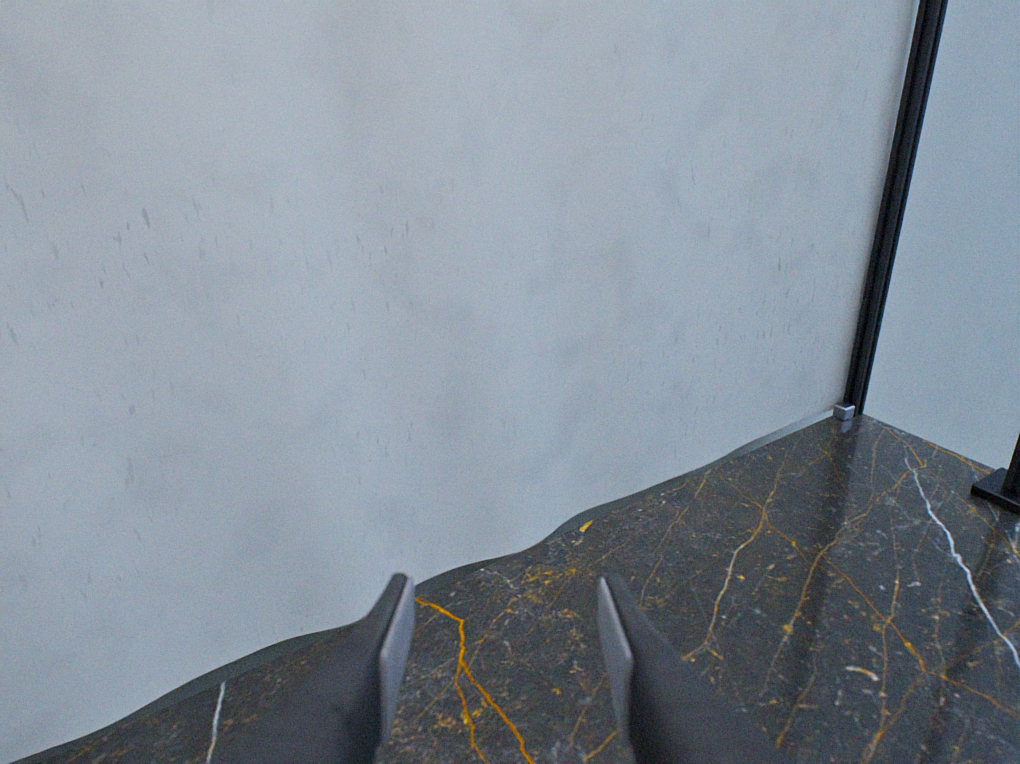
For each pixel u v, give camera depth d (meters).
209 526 0.508
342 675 0.097
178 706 0.521
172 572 0.507
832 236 0.779
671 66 0.580
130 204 0.407
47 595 0.457
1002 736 0.478
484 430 0.602
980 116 0.981
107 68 0.378
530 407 0.622
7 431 0.416
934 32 0.705
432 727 0.498
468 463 0.610
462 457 0.605
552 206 0.570
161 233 0.420
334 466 0.535
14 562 0.439
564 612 0.596
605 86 0.549
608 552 0.666
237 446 0.494
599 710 0.507
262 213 0.445
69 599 0.466
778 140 0.688
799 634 0.566
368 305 0.518
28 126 0.375
